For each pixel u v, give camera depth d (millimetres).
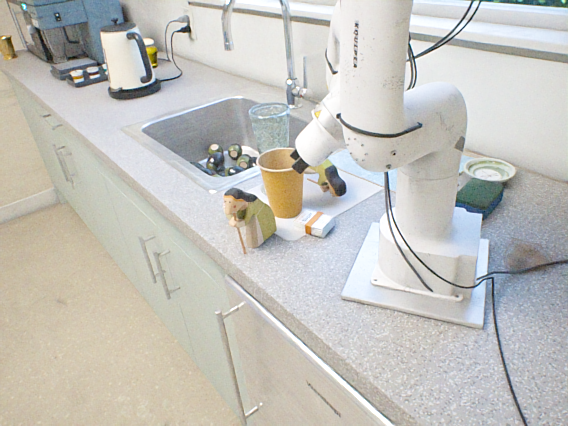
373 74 441
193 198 945
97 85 1713
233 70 1698
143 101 1508
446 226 621
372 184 932
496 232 769
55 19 1704
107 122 1367
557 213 800
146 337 1844
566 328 588
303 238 798
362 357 576
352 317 634
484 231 774
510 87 899
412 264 627
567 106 830
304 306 659
